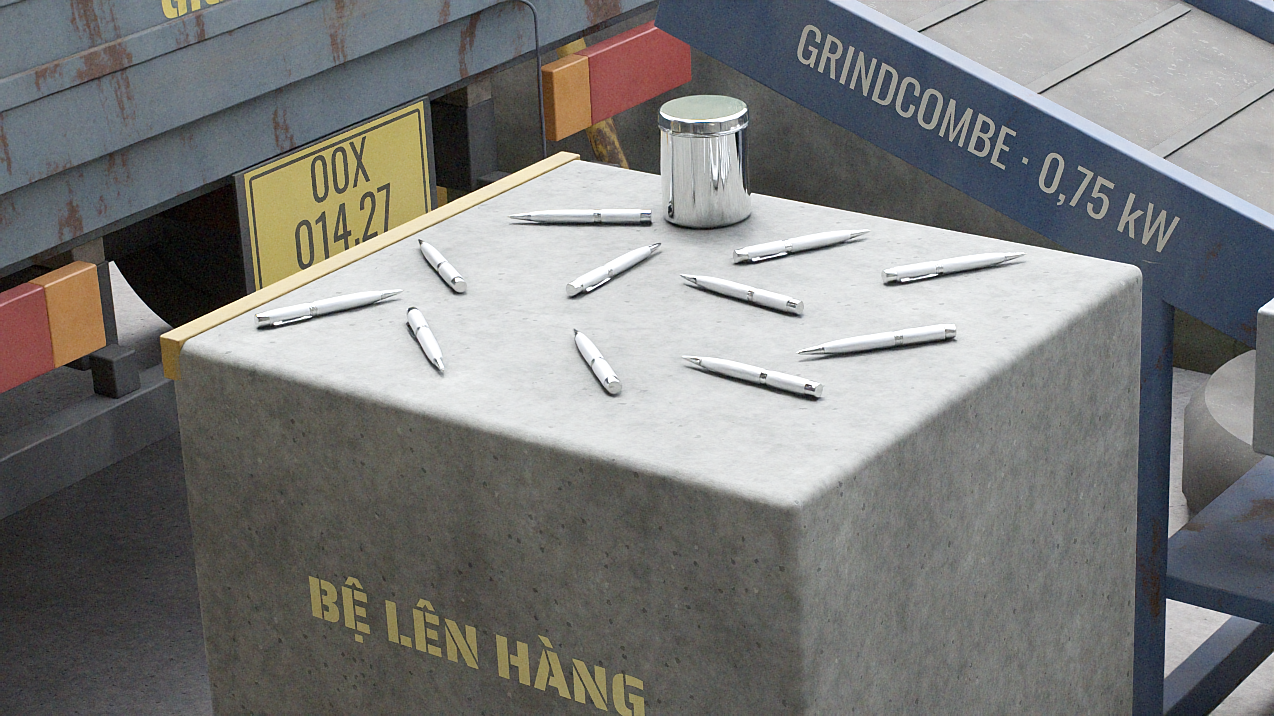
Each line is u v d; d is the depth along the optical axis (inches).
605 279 106.92
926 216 182.26
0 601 152.41
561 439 93.86
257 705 107.62
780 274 107.11
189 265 182.67
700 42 127.20
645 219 112.77
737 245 110.27
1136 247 117.29
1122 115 122.16
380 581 101.08
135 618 149.84
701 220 111.88
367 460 99.35
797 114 185.65
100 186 125.17
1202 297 116.22
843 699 93.47
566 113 151.05
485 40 145.39
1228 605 121.21
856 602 92.93
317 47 133.11
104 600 151.96
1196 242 115.53
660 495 91.59
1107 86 124.26
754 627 91.08
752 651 91.49
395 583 100.64
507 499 95.85
